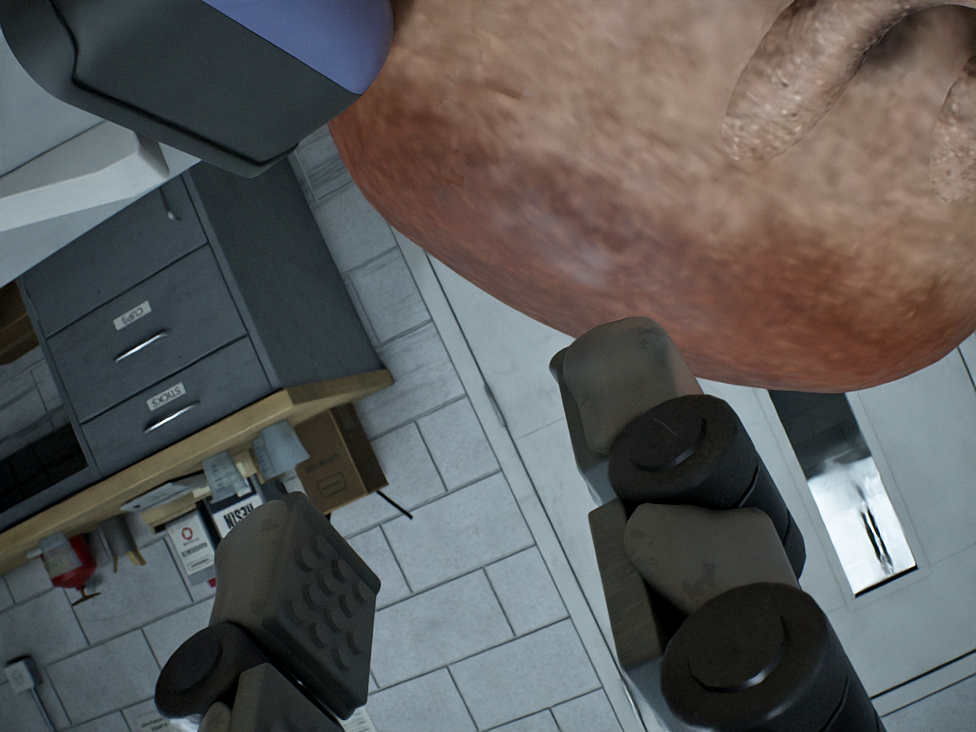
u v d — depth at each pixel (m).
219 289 2.109
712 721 0.069
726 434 0.091
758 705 0.067
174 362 2.140
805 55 0.178
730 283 0.218
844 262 0.213
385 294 2.692
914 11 0.166
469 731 2.694
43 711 2.987
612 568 0.087
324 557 0.124
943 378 2.383
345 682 0.115
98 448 2.193
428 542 2.695
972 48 0.187
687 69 0.192
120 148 0.422
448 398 2.666
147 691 2.916
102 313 2.176
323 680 0.114
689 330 0.233
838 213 0.205
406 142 0.235
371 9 0.202
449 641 2.695
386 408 2.705
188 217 2.119
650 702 0.080
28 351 2.773
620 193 0.212
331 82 0.212
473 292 2.639
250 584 0.115
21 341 2.640
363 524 2.734
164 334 2.114
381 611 2.734
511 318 2.620
